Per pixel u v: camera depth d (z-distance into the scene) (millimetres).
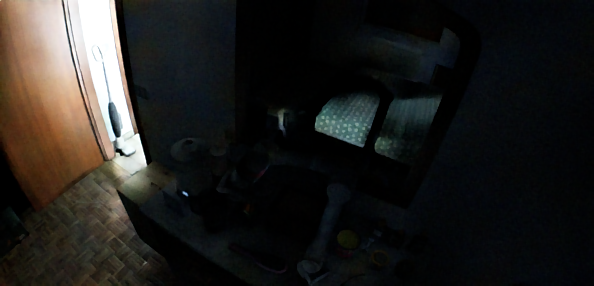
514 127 730
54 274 1405
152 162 1739
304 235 1007
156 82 1395
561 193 730
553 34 552
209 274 1089
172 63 1264
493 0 598
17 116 1426
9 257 1352
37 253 1479
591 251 734
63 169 1940
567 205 733
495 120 752
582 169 656
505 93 700
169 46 1216
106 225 1848
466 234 1001
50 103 1676
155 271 1643
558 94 615
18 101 1406
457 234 1022
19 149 1497
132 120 2703
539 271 905
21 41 1288
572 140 643
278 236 1054
